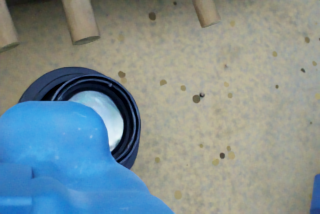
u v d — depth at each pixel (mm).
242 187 323
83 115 91
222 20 337
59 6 303
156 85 315
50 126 89
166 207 71
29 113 90
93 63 305
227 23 338
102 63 306
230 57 334
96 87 242
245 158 327
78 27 256
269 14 349
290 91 345
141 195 75
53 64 297
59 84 248
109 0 314
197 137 319
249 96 335
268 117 337
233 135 327
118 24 313
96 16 310
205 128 321
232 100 330
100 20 310
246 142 329
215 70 330
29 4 281
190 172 314
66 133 90
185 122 318
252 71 338
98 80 238
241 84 334
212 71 329
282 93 343
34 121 89
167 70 319
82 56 303
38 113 90
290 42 351
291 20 354
